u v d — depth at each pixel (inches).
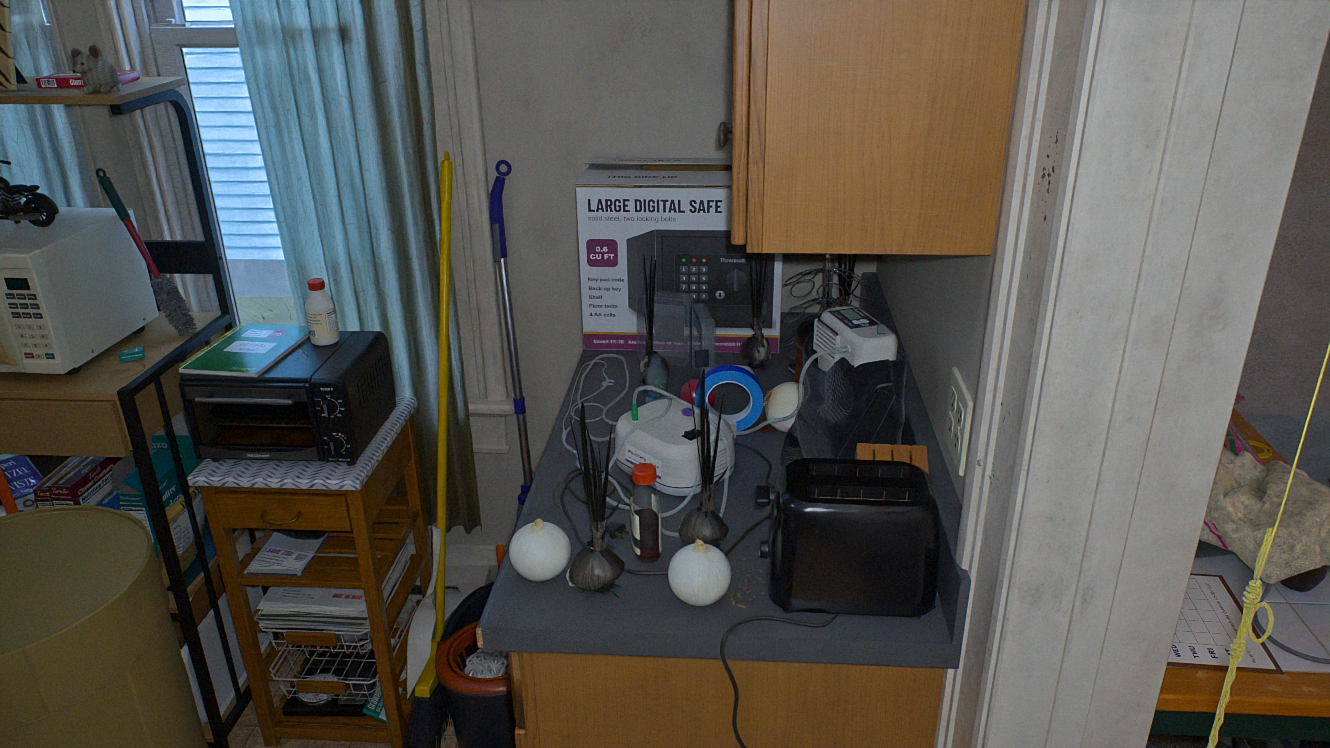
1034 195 37.63
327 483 75.30
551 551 50.90
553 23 79.12
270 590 85.20
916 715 51.14
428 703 86.02
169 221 89.09
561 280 88.41
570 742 53.71
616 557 51.08
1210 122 31.43
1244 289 34.13
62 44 82.01
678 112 81.38
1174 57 31.13
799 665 50.30
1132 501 37.44
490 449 95.34
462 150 82.96
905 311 70.20
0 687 52.92
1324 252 82.40
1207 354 35.23
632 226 76.13
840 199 45.73
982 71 42.90
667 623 49.26
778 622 49.22
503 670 84.28
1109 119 32.06
